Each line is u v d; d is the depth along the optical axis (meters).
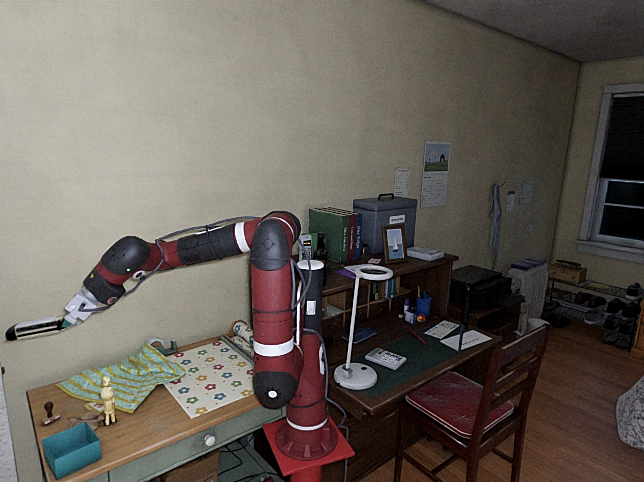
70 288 1.518
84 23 1.396
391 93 2.384
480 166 3.131
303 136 2.050
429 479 2.104
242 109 1.817
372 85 2.279
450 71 2.689
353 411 1.545
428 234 2.869
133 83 1.524
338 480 1.911
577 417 2.631
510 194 3.508
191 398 1.437
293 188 2.070
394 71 2.366
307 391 1.308
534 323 3.559
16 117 1.328
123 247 1.096
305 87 2.004
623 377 3.118
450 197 2.955
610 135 3.823
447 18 2.573
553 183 4.021
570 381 3.042
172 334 1.804
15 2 1.274
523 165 3.563
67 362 1.558
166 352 1.716
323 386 1.340
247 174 1.892
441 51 2.595
